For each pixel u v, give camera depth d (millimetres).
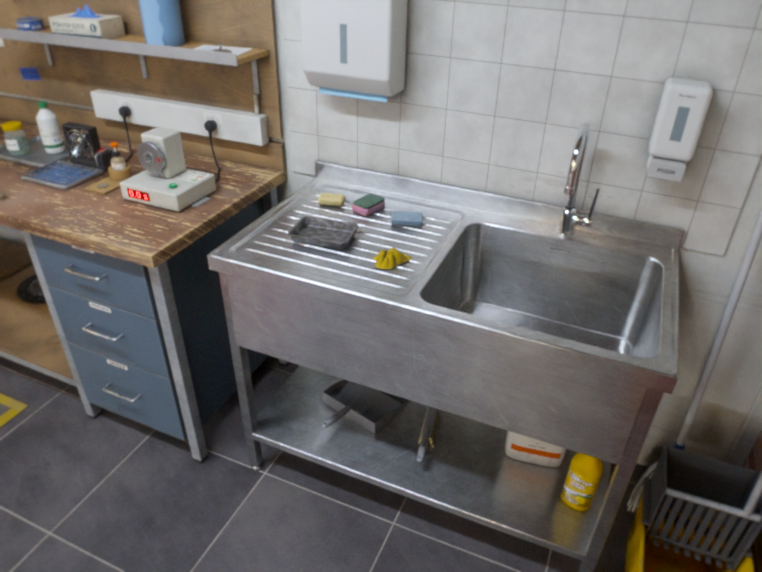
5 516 1891
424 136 1830
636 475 2101
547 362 1322
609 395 1299
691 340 1822
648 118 1547
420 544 1853
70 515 1904
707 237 1638
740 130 1473
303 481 2049
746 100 1435
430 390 1512
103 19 1937
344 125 1923
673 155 1480
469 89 1700
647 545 1831
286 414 2046
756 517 1468
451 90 1723
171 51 1812
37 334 2374
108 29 1964
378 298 1424
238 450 2159
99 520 1892
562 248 1722
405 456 1901
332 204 1861
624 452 1382
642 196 1655
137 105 2157
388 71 1637
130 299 1760
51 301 1965
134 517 1906
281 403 2091
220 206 1841
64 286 1871
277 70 1931
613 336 1782
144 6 1806
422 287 1474
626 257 1658
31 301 2549
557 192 1749
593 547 1586
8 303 2553
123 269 1700
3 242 3014
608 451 1379
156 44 1862
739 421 1894
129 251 1599
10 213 1770
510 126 1707
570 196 1676
